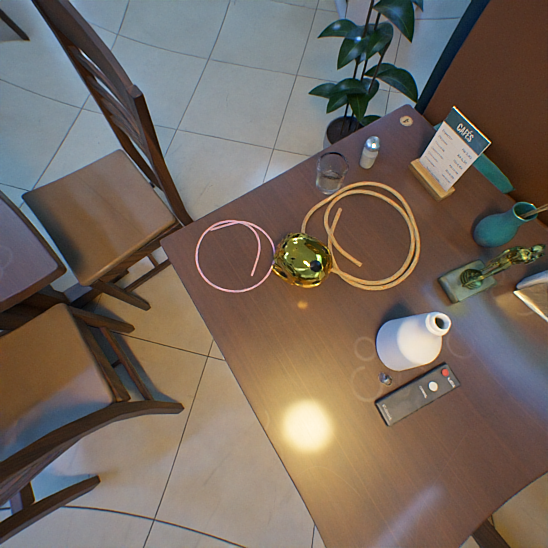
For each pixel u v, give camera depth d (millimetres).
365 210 716
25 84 1836
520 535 1148
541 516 1165
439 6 2031
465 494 533
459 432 561
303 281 545
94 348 944
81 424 682
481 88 979
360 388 587
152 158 786
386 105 1800
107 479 1189
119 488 1179
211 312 638
